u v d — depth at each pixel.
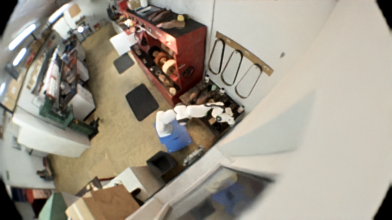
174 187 0.945
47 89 1.097
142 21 1.204
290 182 0.063
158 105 2.512
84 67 2.728
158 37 1.181
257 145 0.435
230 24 0.866
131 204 0.707
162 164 2.026
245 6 0.631
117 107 2.488
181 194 0.840
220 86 1.713
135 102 2.538
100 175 1.806
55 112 1.157
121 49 2.958
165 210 0.674
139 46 2.155
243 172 0.469
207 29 1.120
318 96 0.111
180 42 1.011
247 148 0.536
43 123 0.836
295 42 0.537
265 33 0.683
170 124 1.645
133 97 2.591
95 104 2.515
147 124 2.343
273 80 0.911
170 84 1.739
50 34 1.291
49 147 0.988
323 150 0.052
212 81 1.755
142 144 2.171
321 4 0.214
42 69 1.020
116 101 2.553
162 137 1.567
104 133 2.217
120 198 0.657
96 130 2.204
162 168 1.987
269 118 0.305
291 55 0.626
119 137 2.203
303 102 0.172
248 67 1.064
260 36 0.736
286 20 0.483
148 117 2.405
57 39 1.803
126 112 2.441
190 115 1.087
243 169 0.446
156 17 1.080
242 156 0.650
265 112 0.440
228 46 1.081
